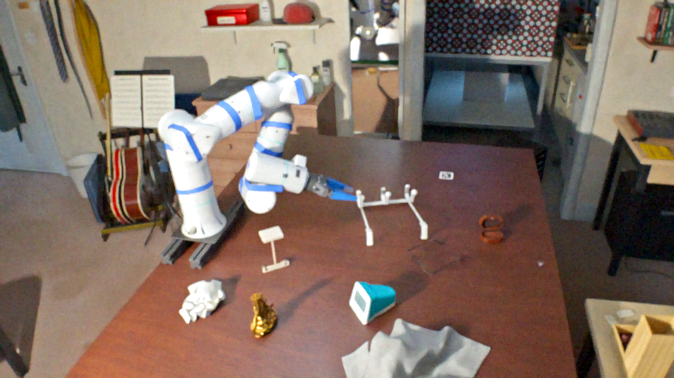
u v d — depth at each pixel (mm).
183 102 3234
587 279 2573
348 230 1683
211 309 1375
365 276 1469
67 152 3918
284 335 1279
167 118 1464
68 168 3522
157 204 3349
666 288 2456
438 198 1831
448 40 3632
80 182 3595
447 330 1224
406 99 2941
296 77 1521
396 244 1598
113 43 3238
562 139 3677
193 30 3042
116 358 1228
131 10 3069
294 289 1436
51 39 3282
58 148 3920
